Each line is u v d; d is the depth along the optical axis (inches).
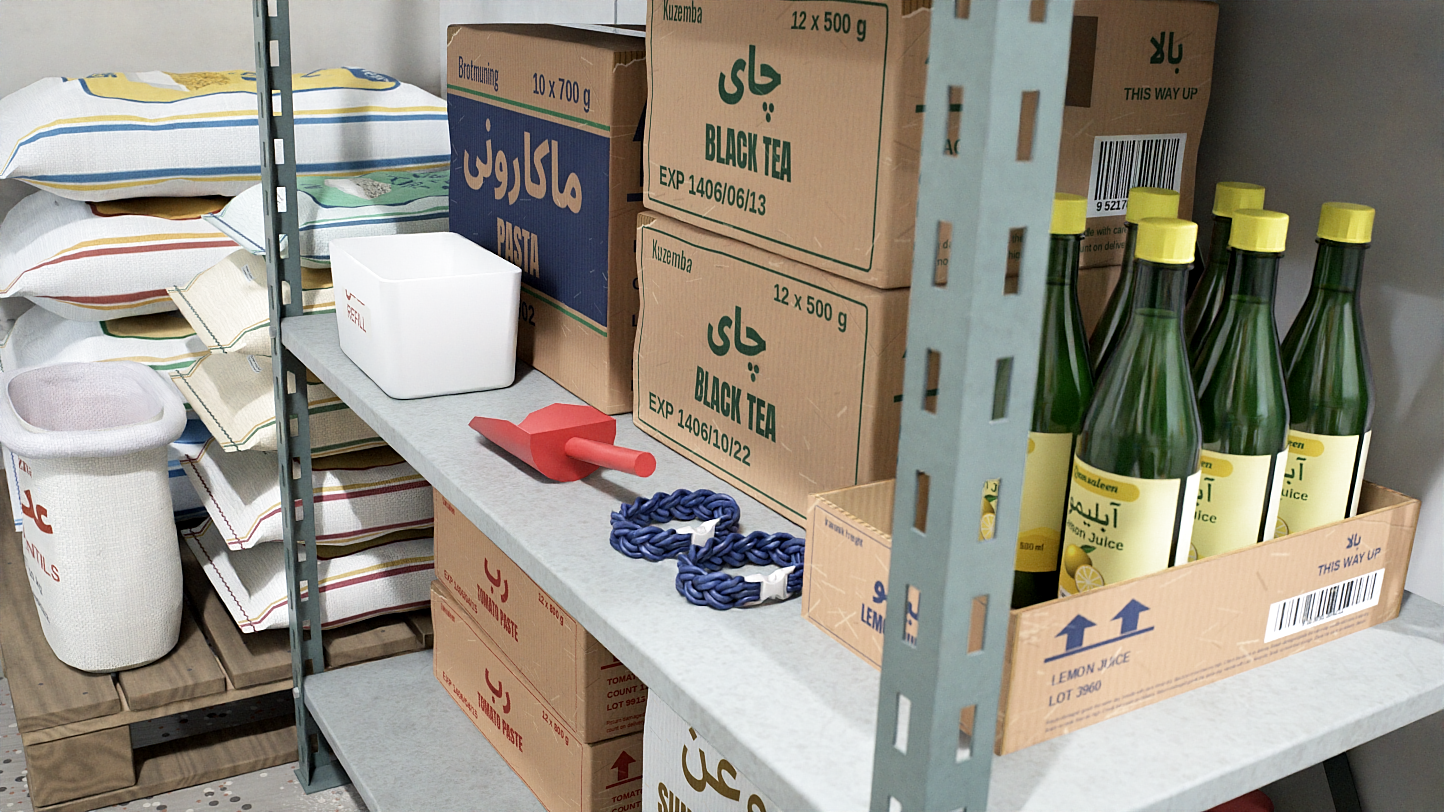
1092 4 35.47
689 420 43.22
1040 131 20.04
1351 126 36.75
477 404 48.22
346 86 76.04
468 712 60.34
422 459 43.45
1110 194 37.71
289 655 64.77
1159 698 30.08
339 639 66.49
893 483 33.67
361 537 65.29
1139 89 37.20
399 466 66.12
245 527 63.42
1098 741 28.45
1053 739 28.47
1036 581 33.08
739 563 35.94
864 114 34.10
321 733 64.98
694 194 41.59
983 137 19.61
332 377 51.40
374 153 75.54
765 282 38.60
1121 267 38.84
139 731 67.78
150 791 62.42
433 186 67.36
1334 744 29.50
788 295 37.75
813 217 36.50
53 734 59.38
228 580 67.65
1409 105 35.23
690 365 43.02
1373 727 30.20
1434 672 31.75
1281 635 31.93
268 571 65.66
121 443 58.26
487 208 54.69
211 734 66.56
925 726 22.52
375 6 90.90
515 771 56.49
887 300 34.62
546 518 38.72
